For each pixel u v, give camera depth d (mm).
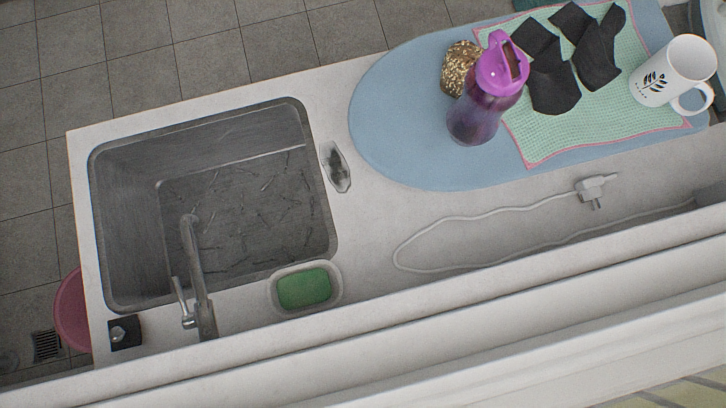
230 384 500
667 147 751
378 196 738
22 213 1608
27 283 1554
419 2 1774
